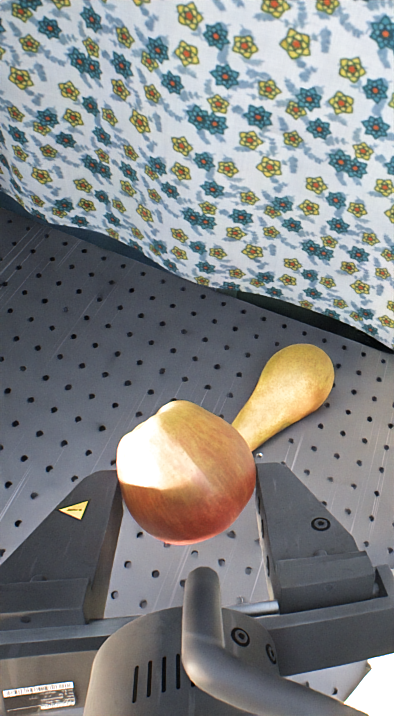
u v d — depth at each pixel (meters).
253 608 0.157
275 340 0.558
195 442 0.204
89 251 0.545
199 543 0.407
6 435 0.402
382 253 0.498
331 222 0.481
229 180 0.449
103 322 0.500
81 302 0.505
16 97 0.419
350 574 0.165
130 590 0.366
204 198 0.467
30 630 0.128
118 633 0.125
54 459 0.406
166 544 0.407
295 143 0.418
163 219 0.503
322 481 0.478
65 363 0.461
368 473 0.499
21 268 0.508
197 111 0.395
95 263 0.538
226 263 0.541
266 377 0.465
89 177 0.500
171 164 0.443
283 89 0.379
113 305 0.516
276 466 0.233
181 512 0.192
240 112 0.394
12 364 0.440
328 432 0.512
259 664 0.126
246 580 0.401
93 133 0.453
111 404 0.454
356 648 0.158
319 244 0.508
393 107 0.375
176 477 0.193
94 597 0.149
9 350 0.447
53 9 0.362
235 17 0.334
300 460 0.484
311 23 0.337
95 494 0.192
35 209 0.535
